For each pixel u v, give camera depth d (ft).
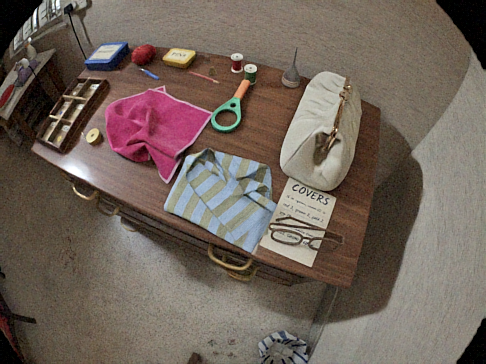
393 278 1.815
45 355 2.771
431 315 1.001
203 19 1.778
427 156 1.801
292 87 1.913
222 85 1.921
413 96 1.597
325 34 1.533
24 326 2.947
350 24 1.332
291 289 3.608
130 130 1.739
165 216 1.557
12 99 2.030
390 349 1.263
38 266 3.605
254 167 1.608
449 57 0.932
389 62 1.455
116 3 1.640
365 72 1.686
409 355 0.969
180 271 3.711
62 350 2.979
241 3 1.518
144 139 1.603
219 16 1.708
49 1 1.307
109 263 3.724
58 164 1.706
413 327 1.143
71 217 3.989
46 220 3.956
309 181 1.505
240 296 3.583
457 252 0.997
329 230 1.427
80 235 3.875
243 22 1.708
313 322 3.372
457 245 1.024
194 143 1.733
